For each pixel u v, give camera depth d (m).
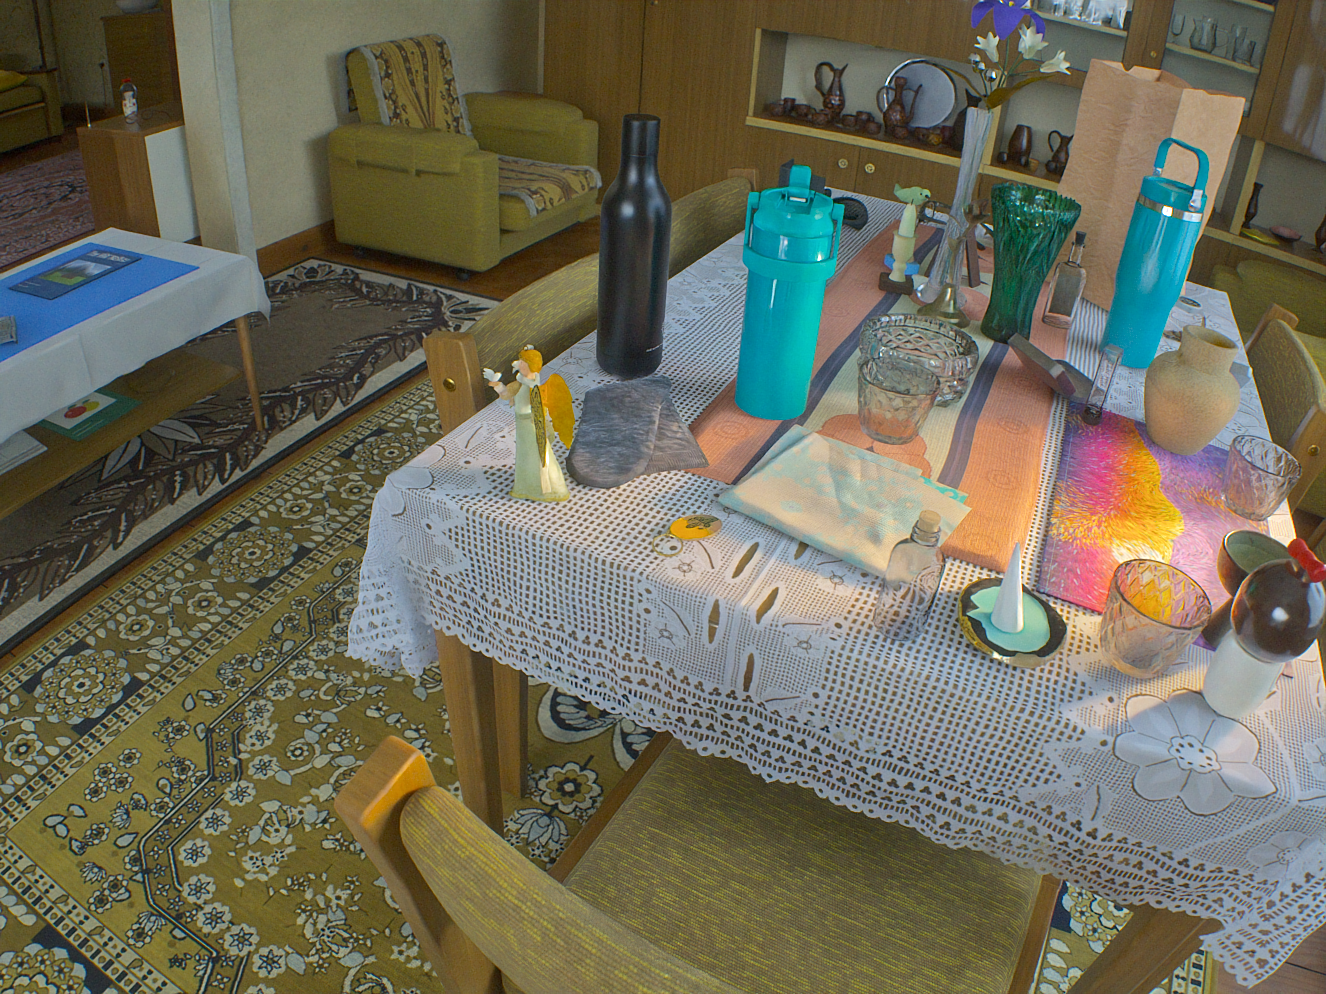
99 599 1.659
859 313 1.122
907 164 3.096
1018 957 0.736
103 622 1.605
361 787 0.476
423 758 0.500
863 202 1.575
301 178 3.094
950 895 0.773
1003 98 1.005
